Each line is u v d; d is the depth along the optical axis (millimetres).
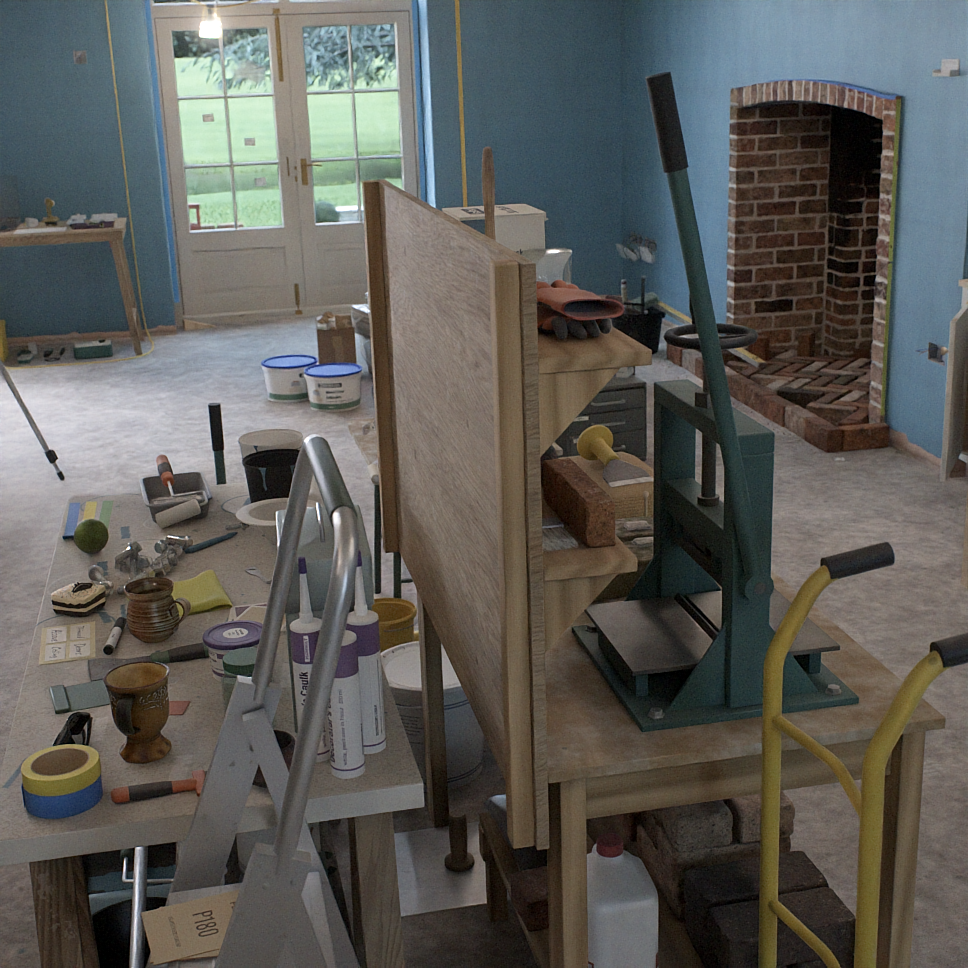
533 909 2481
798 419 6431
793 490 5686
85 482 6133
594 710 2096
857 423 6264
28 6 8635
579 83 9484
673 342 2041
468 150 9454
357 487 5927
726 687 2063
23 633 4520
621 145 9662
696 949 2420
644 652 2119
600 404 5976
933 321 5792
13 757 2101
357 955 2394
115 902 2834
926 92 5677
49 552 5265
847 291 7760
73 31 8729
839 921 2280
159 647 2478
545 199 9660
